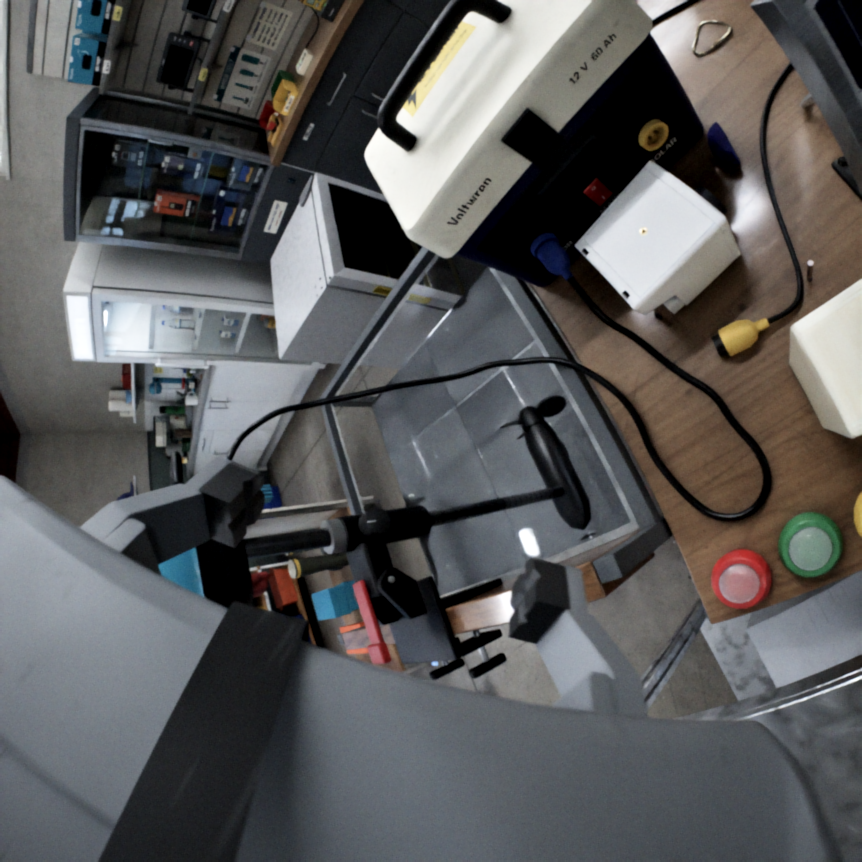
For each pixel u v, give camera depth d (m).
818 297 0.278
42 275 1.742
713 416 0.378
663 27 0.339
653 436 0.435
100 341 1.772
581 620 0.082
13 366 2.139
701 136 0.345
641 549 0.363
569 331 0.524
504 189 0.355
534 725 0.051
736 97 0.299
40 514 0.058
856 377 0.146
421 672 2.108
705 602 0.374
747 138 0.303
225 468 0.100
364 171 1.611
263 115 1.456
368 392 0.563
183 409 3.369
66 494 2.822
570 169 0.353
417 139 0.374
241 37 1.191
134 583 0.055
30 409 2.578
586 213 0.422
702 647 0.971
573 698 0.069
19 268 1.608
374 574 0.528
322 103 1.248
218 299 1.958
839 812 0.196
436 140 0.350
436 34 0.268
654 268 0.332
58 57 0.870
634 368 0.452
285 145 1.341
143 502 0.079
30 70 0.842
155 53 1.084
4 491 0.058
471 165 0.325
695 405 0.394
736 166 0.321
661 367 0.425
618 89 0.272
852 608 0.517
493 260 0.459
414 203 0.379
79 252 1.550
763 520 0.330
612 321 0.432
